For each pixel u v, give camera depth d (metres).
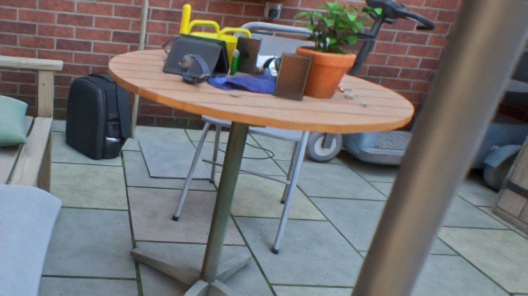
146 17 2.440
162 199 1.966
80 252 1.544
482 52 0.258
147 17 2.612
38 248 0.866
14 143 1.200
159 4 2.586
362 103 0.935
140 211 1.849
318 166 2.513
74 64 2.701
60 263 1.477
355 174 2.454
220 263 1.563
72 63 2.697
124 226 1.728
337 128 0.773
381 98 0.999
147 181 2.122
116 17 2.602
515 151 2.309
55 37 2.628
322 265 1.611
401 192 0.308
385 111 0.889
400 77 2.860
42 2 2.543
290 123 0.764
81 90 2.254
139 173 2.198
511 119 2.490
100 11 2.582
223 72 1.083
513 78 2.500
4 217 0.893
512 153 2.310
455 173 0.286
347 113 0.850
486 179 2.413
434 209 0.297
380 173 2.504
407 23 2.718
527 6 0.244
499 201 2.125
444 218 0.305
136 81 0.926
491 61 0.258
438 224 0.303
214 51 0.991
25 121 1.478
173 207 1.908
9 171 1.119
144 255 1.489
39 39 2.627
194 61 0.953
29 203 0.953
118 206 1.871
